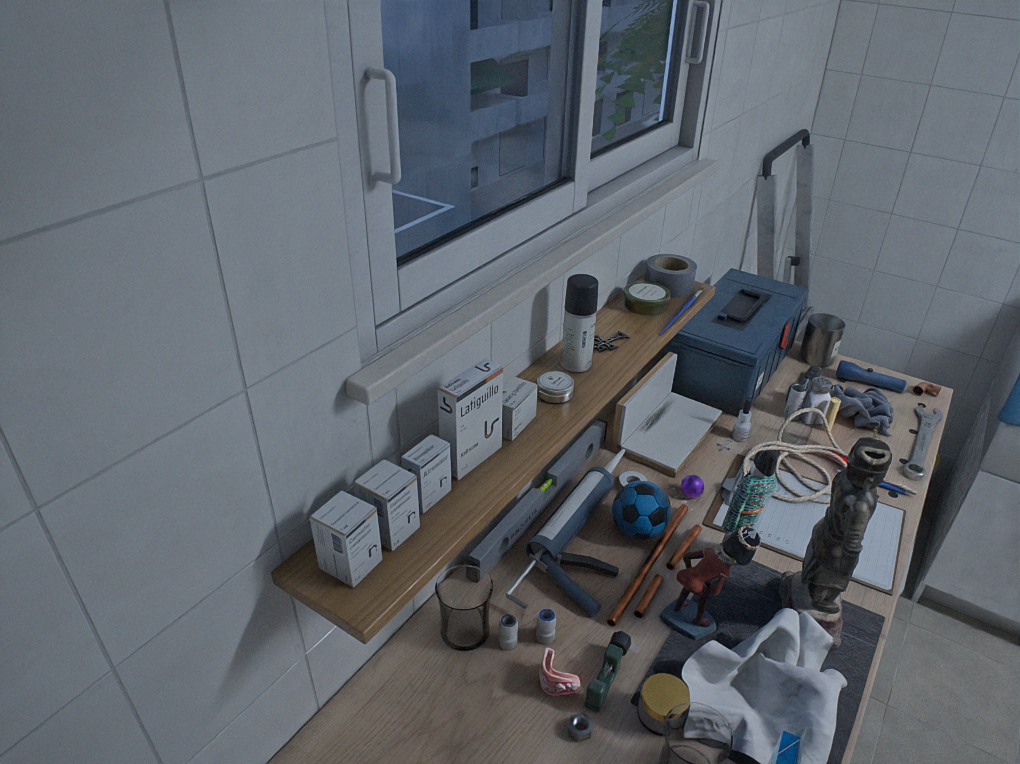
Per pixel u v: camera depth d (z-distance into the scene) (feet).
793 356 5.761
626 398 4.549
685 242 5.254
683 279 4.404
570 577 3.814
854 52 7.001
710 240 5.766
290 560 2.621
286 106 1.979
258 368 2.216
